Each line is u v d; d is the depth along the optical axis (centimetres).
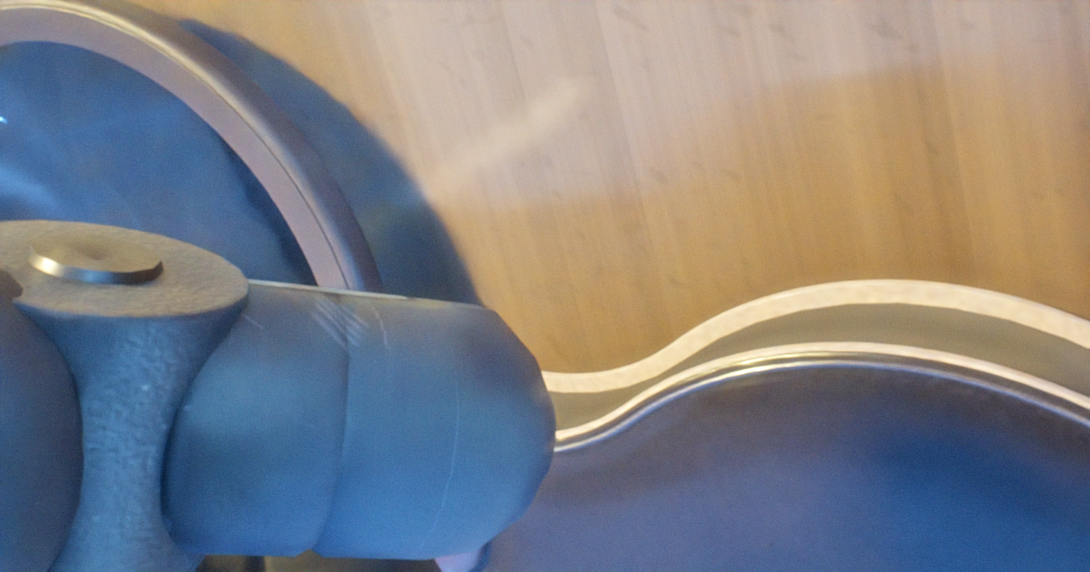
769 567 9.1
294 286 6.0
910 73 8.6
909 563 8.5
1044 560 8.1
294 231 10.6
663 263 10.2
